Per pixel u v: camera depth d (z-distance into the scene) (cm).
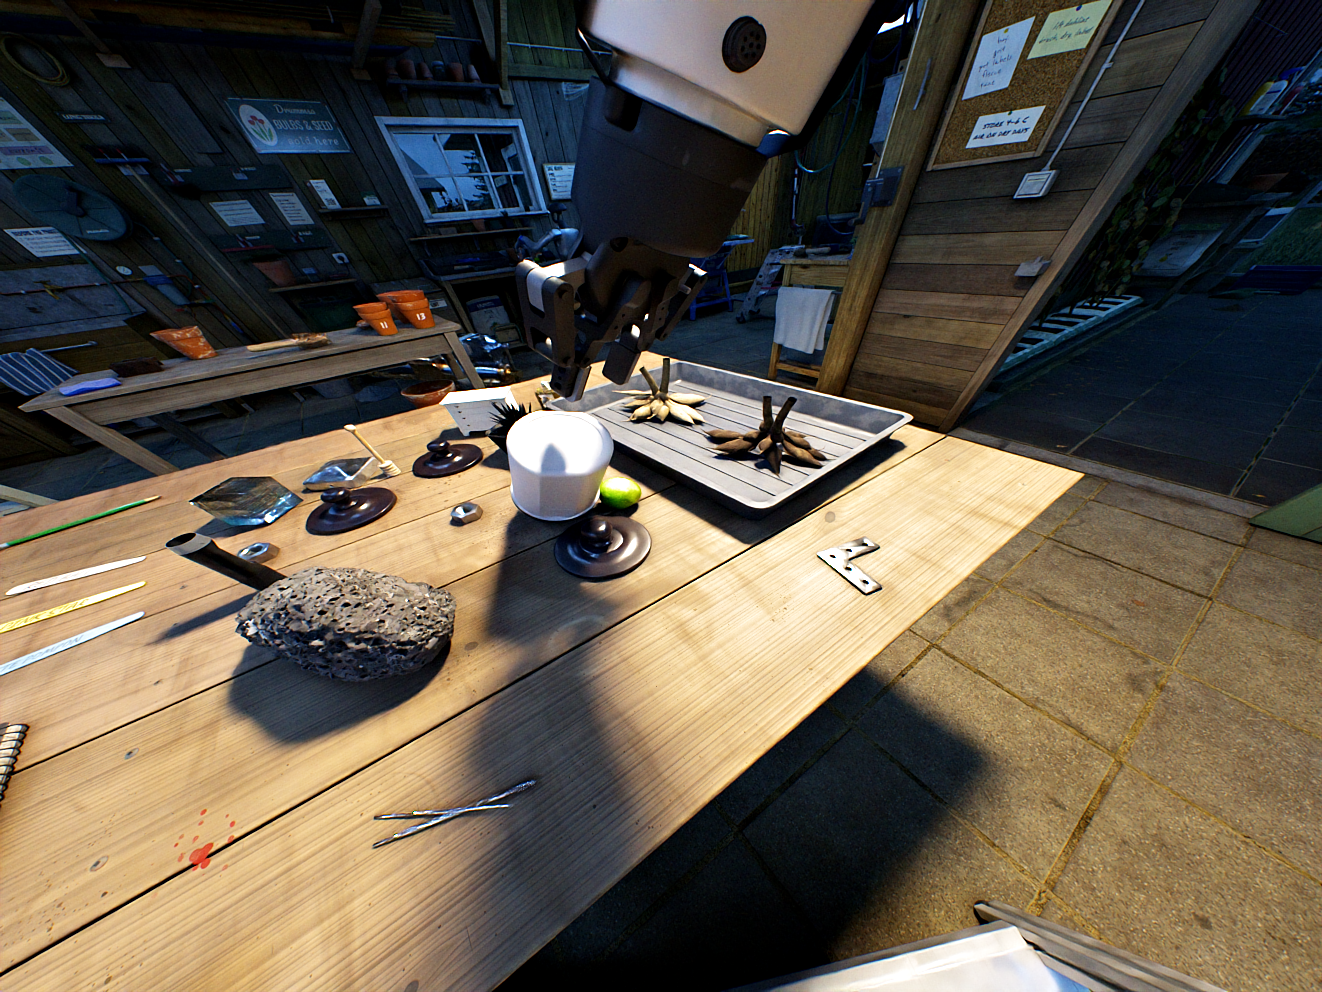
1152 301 333.6
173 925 19.8
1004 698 86.4
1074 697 85.5
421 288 300.9
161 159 226.3
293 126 243.7
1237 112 262.1
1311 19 230.6
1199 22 86.1
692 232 15.8
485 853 21.1
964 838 68.4
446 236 307.3
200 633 35.4
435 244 319.4
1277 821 66.9
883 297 168.2
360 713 28.1
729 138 13.6
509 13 262.1
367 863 21.2
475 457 57.7
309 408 287.0
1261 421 168.0
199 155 232.3
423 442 65.1
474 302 347.1
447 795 23.5
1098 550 118.2
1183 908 59.9
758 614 32.1
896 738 81.8
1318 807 67.9
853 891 64.2
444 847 21.5
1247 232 304.9
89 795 25.2
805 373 233.9
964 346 156.0
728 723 25.5
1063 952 45.7
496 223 321.3
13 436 232.1
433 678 29.9
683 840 71.2
